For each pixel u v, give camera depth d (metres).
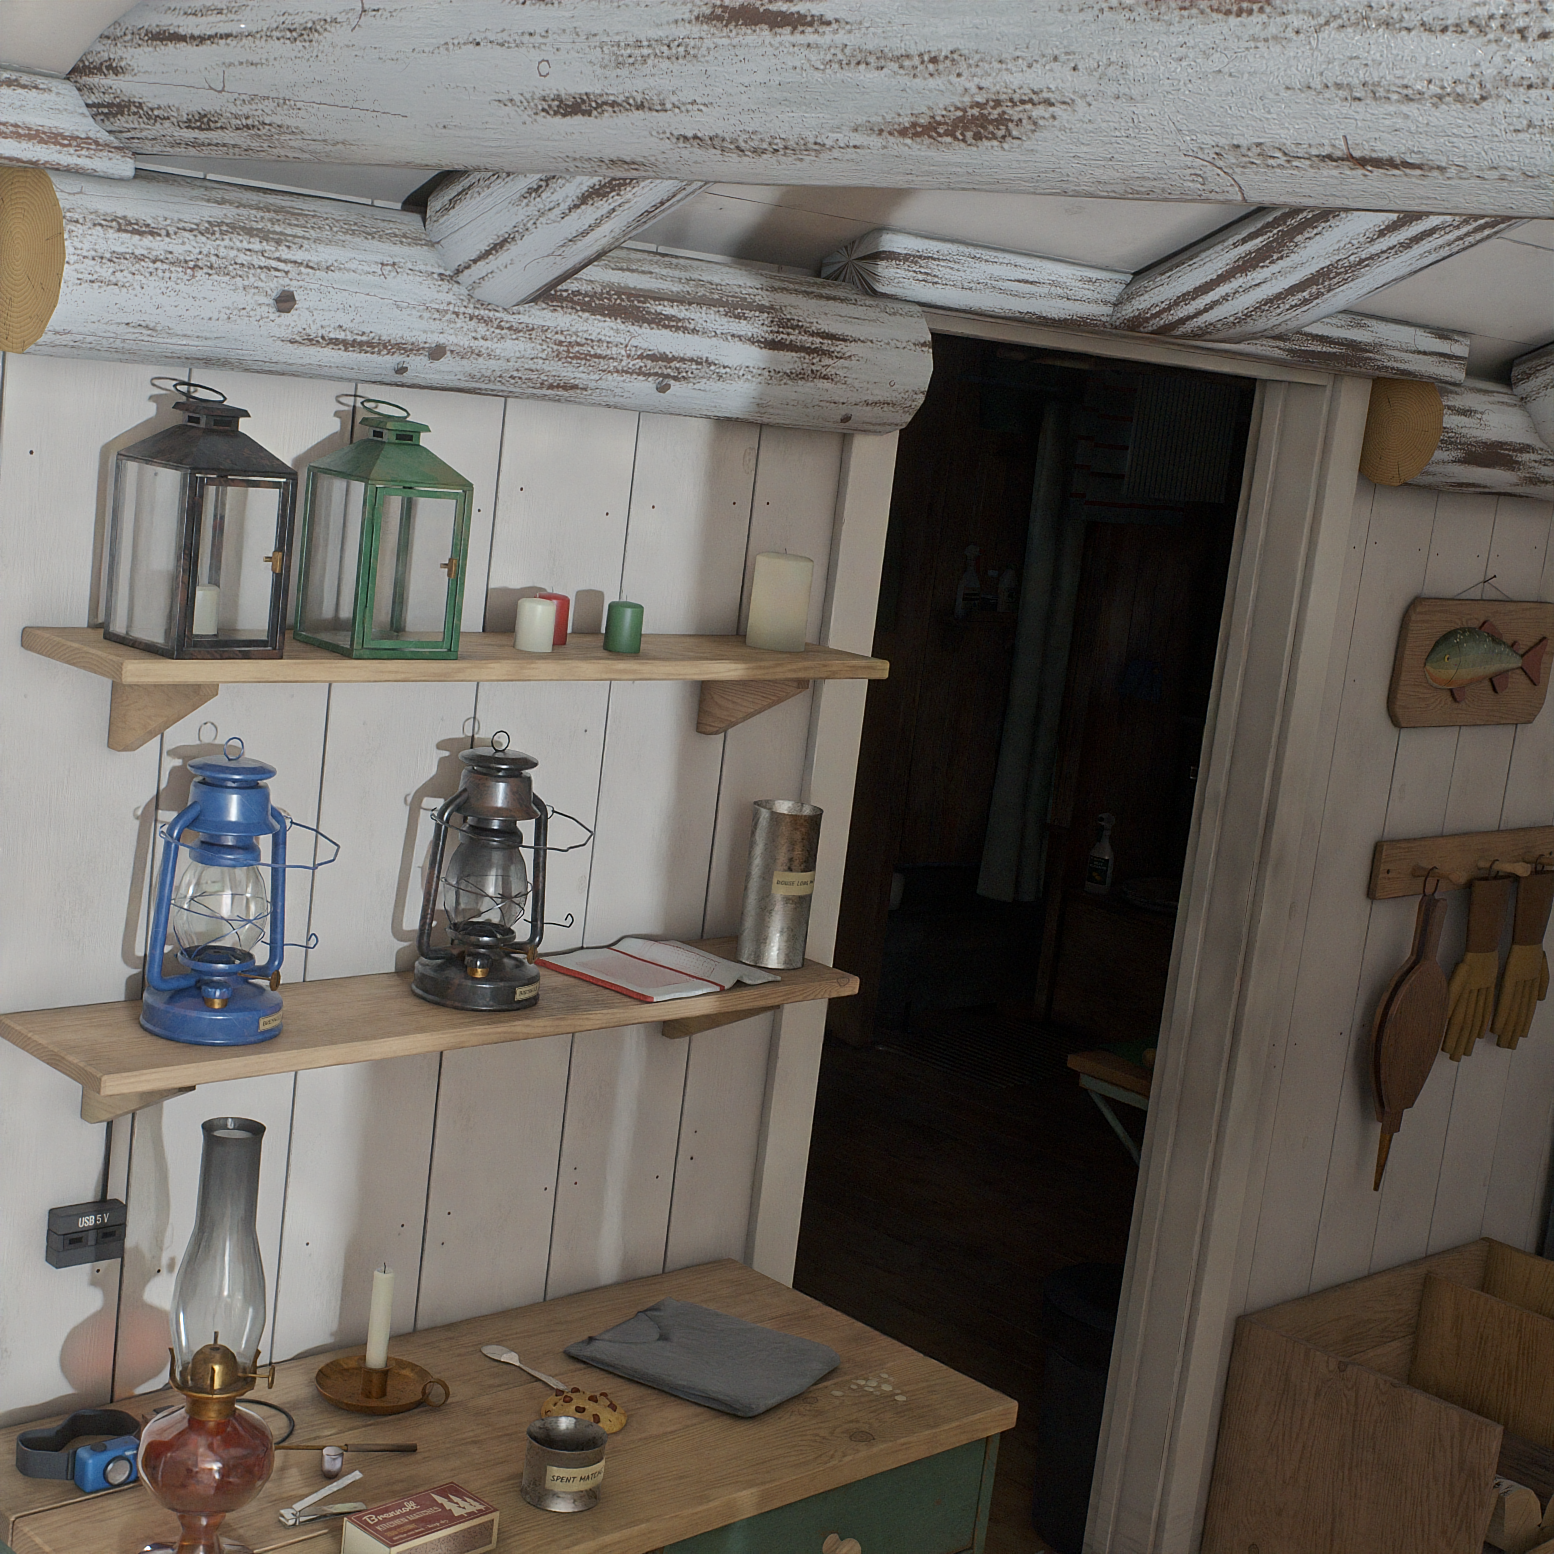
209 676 2.036
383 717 2.390
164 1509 2.130
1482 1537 3.450
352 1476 2.161
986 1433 2.544
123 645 2.062
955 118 1.277
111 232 1.945
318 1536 2.120
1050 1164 6.134
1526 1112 4.269
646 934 2.699
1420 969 3.760
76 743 2.165
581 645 2.435
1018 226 2.672
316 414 2.268
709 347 2.408
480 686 2.467
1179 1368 3.647
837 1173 5.872
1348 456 3.439
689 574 2.635
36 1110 2.212
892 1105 6.475
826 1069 6.737
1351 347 3.224
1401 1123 3.968
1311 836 3.603
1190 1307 3.634
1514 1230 4.330
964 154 1.292
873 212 2.547
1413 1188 4.040
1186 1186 3.615
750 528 2.685
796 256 2.621
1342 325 3.199
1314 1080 3.751
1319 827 3.613
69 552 2.123
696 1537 2.275
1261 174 1.170
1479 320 3.383
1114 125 1.204
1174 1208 3.632
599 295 2.309
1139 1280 3.668
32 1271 2.243
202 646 2.032
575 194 2.067
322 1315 2.489
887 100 1.303
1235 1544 3.740
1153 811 7.676
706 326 2.403
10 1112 2.194
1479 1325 4.007
